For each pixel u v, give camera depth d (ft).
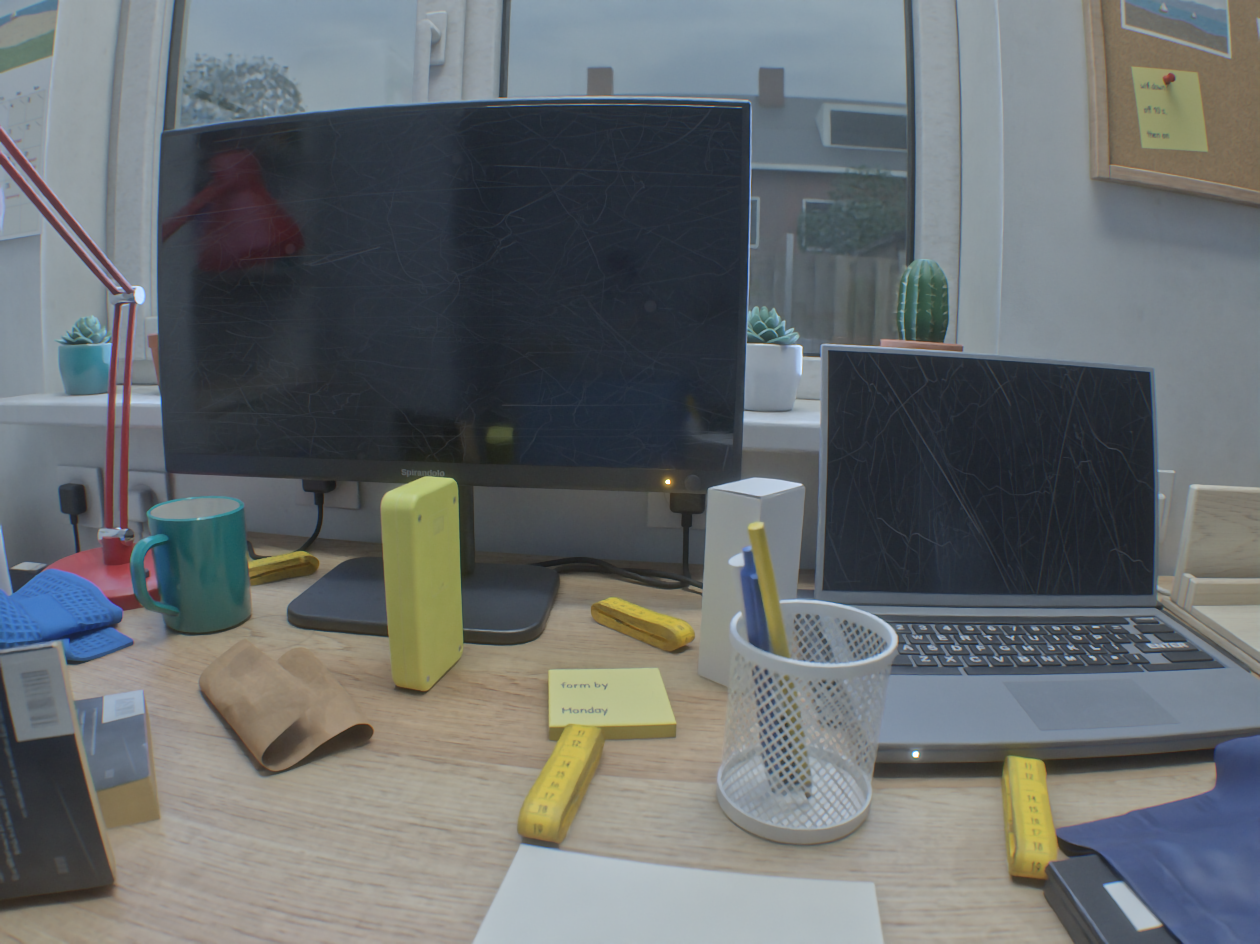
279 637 1.768
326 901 0.897
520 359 1.929
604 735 1.378
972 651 1.592
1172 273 2.154
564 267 1.881
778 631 1.051
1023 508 1.860
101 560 2.033
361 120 1.839
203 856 0.948
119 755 1.061
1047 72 2.102
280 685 1.302
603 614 1.949
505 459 1.978
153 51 2.848
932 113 2.566
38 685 0.797
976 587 1.854
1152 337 2.204
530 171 1.842
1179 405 2.227
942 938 0.832
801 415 2.280
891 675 1.482
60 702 0.813
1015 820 0.987
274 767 1.193
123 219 2.998
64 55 2.620
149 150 2.952
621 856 1.040
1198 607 1.792
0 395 2.859
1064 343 2.257
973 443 1.896
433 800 1.161
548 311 1.903
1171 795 1.065
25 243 2.709
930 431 1.914
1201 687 1.305
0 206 1.260
